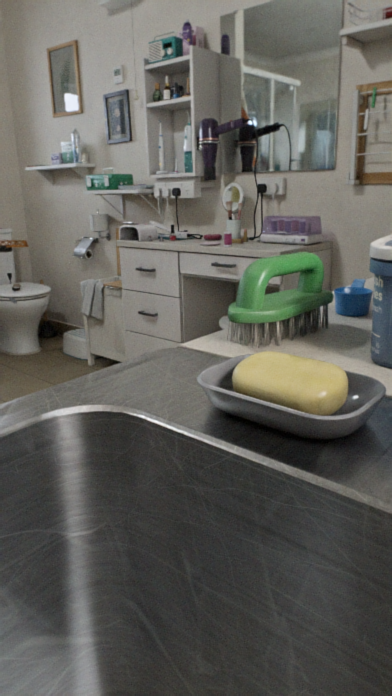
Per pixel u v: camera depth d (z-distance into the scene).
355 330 0.510
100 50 2.897
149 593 0.372
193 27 2.365
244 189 2.498
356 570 0.252
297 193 2.319
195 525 0.324
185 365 0.426
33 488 0.339
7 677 0.342
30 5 3.194
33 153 3.554
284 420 0.291
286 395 0.303
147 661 0.390
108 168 2.869
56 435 0.346
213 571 0.321
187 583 0.341
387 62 1.938
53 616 0.366
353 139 2.031
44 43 3.196
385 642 0.249
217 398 0.321
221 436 0.303
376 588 0.246
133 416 0.343
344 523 0.251
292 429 0.291
